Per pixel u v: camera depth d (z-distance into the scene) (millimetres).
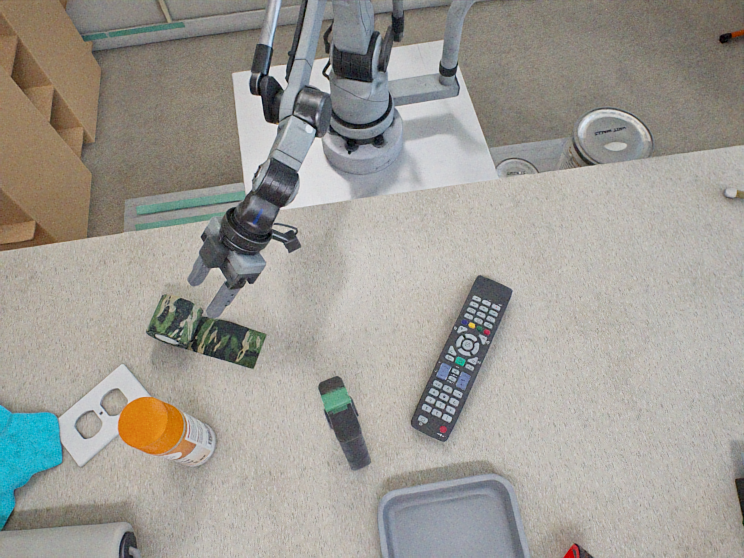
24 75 1684
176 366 701
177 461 600
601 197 799
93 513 629
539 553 607
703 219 782
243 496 636
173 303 677
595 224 780
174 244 775
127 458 655
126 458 655
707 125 1995
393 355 704
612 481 638
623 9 2250
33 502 634
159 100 2071
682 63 2123
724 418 666
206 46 2185
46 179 1616
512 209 792
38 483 643
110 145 1986
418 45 1079
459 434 662
